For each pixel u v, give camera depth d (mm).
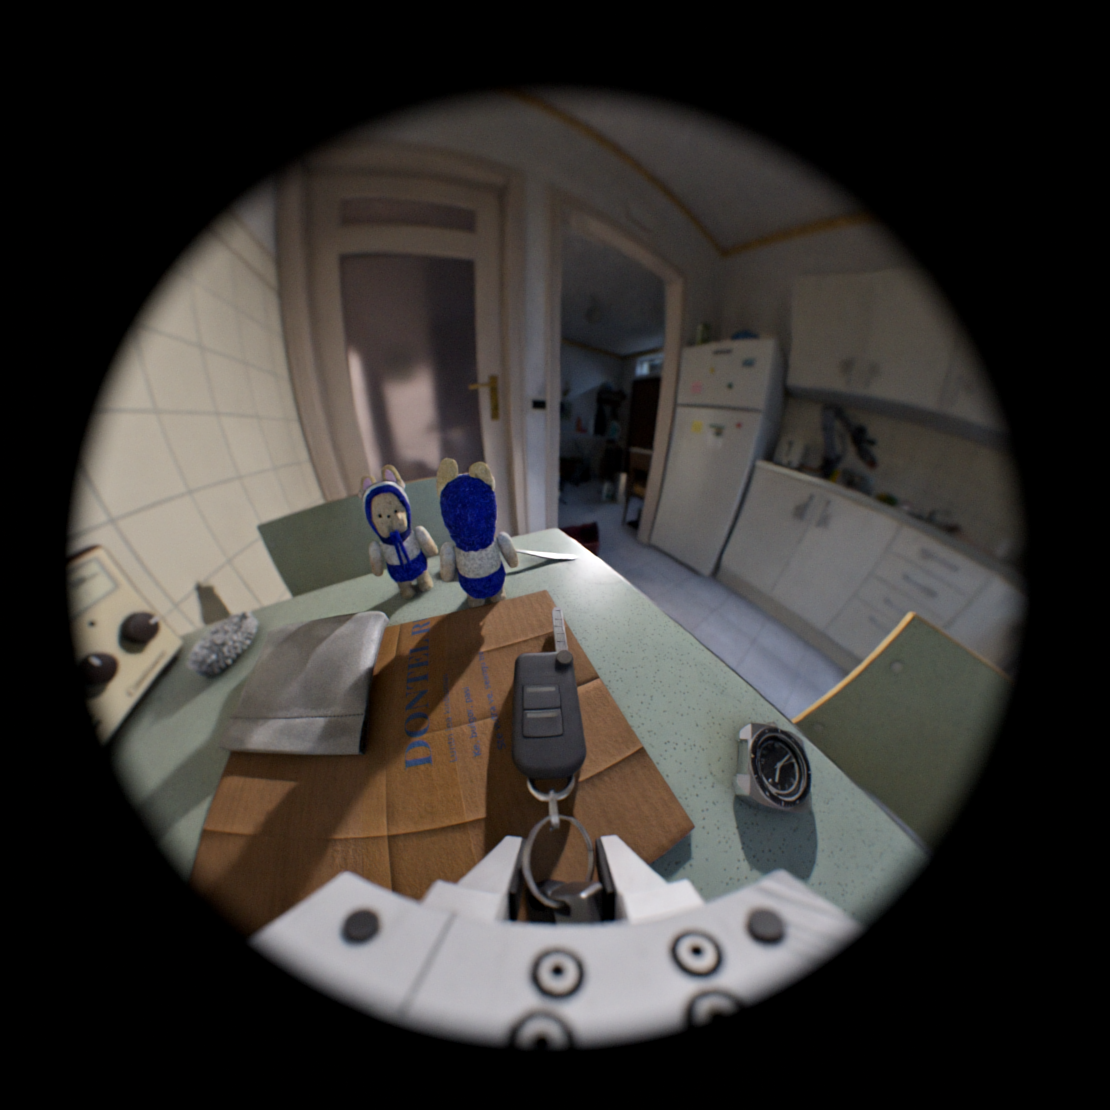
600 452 4235
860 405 448
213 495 165
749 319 769
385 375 576
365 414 616
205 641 70
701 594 1268
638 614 156
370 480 124
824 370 474
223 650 71
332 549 288
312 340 346
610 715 92
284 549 234
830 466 626
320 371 427
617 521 2302
